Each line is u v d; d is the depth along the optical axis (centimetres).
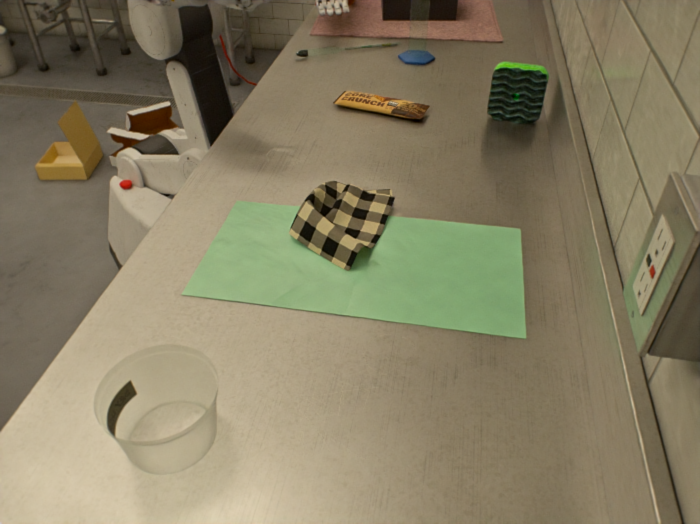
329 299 76.6
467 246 85.1
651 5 65.5
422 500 55.7
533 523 54.0
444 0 156.4
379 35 151.5
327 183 93.9
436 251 84.2
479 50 144.4
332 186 94.1
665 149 56.3
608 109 78.4
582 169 82.3
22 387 179.1
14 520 54.3
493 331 72.3
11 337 194.9
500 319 73.9
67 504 55.5
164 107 297.6
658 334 41.8
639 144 64.1
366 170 101.5
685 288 38.7
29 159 283.8
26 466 58.5
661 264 40.4
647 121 62.4
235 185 97.9
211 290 78.0
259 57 383.3
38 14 334.9
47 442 60.6
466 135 111.0
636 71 68.1
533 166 102.4
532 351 69.9
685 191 39.3
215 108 168.9
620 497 52.0
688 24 54.2
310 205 85.2
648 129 61.8
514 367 68.1
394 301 76.4
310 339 71.5
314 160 104.1
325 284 78.9
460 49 145.0
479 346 70.5
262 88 127.6
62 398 64.8
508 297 76.9
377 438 60.9
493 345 70.7
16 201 256.2
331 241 82.0
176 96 166.7
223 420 62.6
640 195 61.9
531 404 64.1
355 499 55.8
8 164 280.2
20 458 59.2
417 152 106.2
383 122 115.2
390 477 57.5
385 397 64.8
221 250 84.5
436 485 56.9
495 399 64.6
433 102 122.0
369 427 61.9
